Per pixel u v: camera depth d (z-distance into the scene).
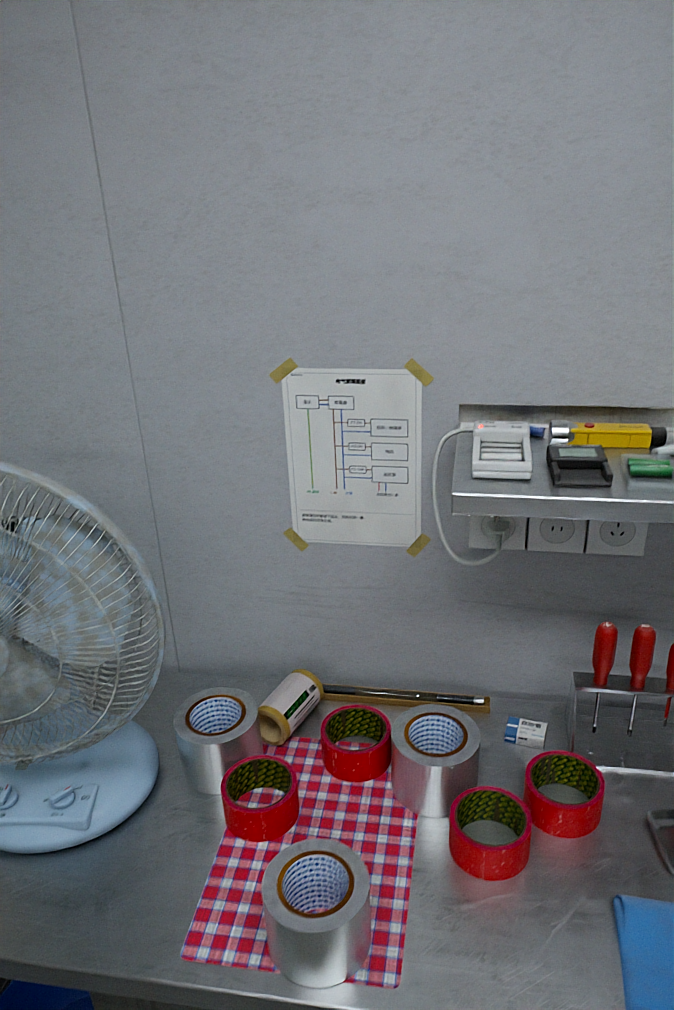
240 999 0.923
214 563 1.385
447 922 0.987
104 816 1.117
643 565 1.251
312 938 0.881
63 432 1.318
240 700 1.220
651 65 0.957
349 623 1.394
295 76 1.026
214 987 0.927
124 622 0.998
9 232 1.181
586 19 0.947
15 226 1.176
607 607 1.295
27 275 1.206
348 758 1.172
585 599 1.296
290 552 1.349
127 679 1.428
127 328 1.218
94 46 1.049
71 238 1.170
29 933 0.996
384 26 0.985
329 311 1.155
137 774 1.173
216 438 1.276
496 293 1.105
